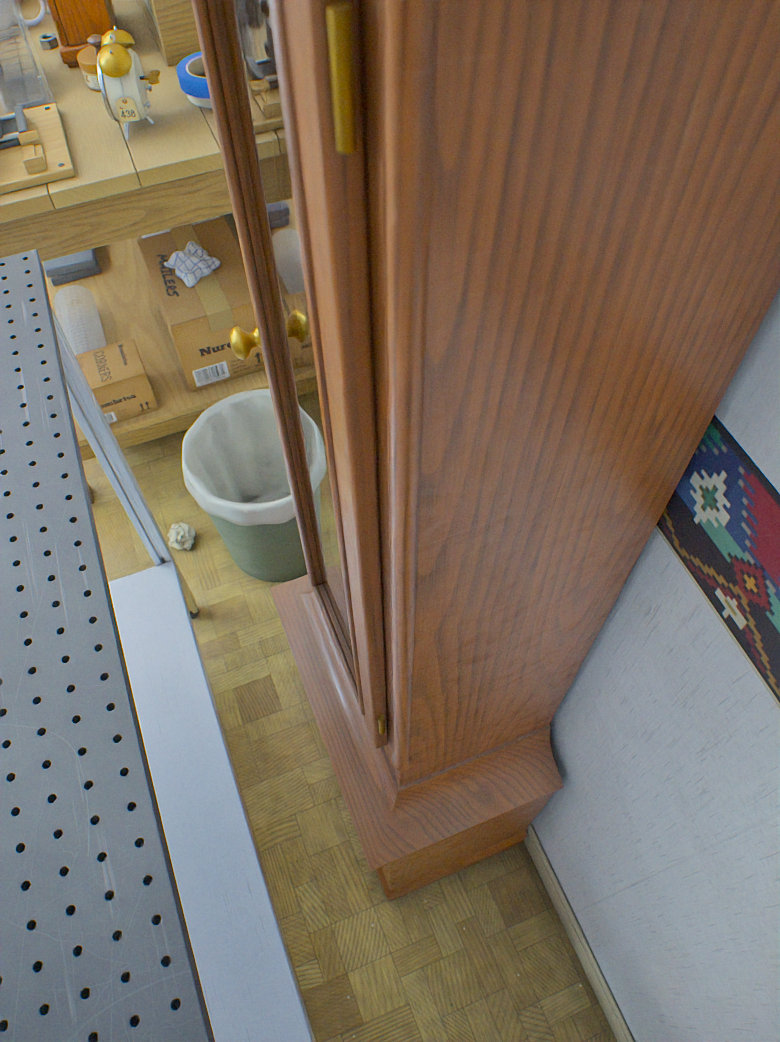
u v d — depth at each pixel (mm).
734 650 517
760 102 260
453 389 326
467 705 719
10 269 808
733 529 476
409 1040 1123
